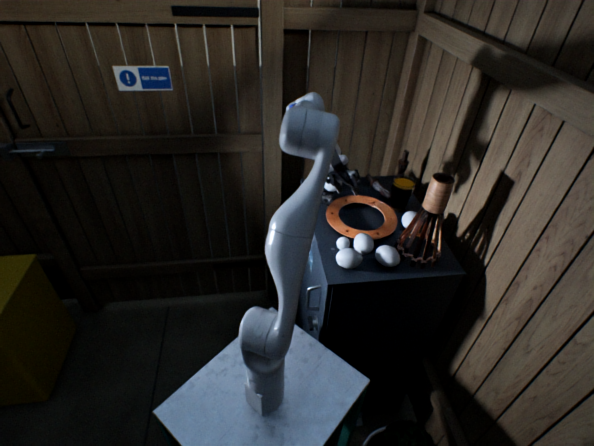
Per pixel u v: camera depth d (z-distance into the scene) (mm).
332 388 972
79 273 1929
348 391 968
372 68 1524
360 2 1361
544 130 874
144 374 1853
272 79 1418
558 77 776
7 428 1635
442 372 1430
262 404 870
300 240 691
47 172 1560
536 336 936
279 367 807
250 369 794
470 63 1072
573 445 843
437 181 976
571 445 849
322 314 1182
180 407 919
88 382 1810
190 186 1701
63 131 1458
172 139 1517
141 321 2096
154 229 1832
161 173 1637
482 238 1133
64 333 1906
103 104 1413
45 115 1409
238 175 1698
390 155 1720
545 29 854
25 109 1385
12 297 1506
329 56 1470
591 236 776
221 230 1895
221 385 967
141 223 1798
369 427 1699
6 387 1613
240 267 2055
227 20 1266
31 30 1227
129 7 1204
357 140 1733
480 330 1171
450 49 1171
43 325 1723
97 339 1996
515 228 989
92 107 1414
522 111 940
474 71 1125
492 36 1035
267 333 723
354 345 1305
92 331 2033
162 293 2139
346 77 1533
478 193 1140
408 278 1089
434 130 1385
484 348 1155
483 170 1110
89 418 1681
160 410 911
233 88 1441
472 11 1118
